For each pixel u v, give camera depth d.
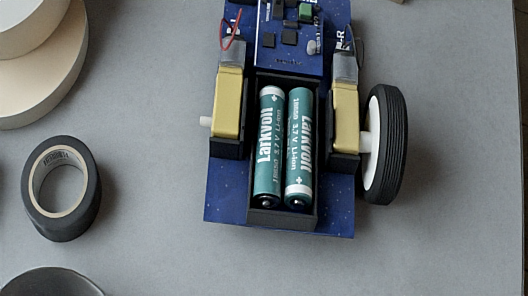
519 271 0.383
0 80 0.400
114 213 0.373
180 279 0.360
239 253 0.371
